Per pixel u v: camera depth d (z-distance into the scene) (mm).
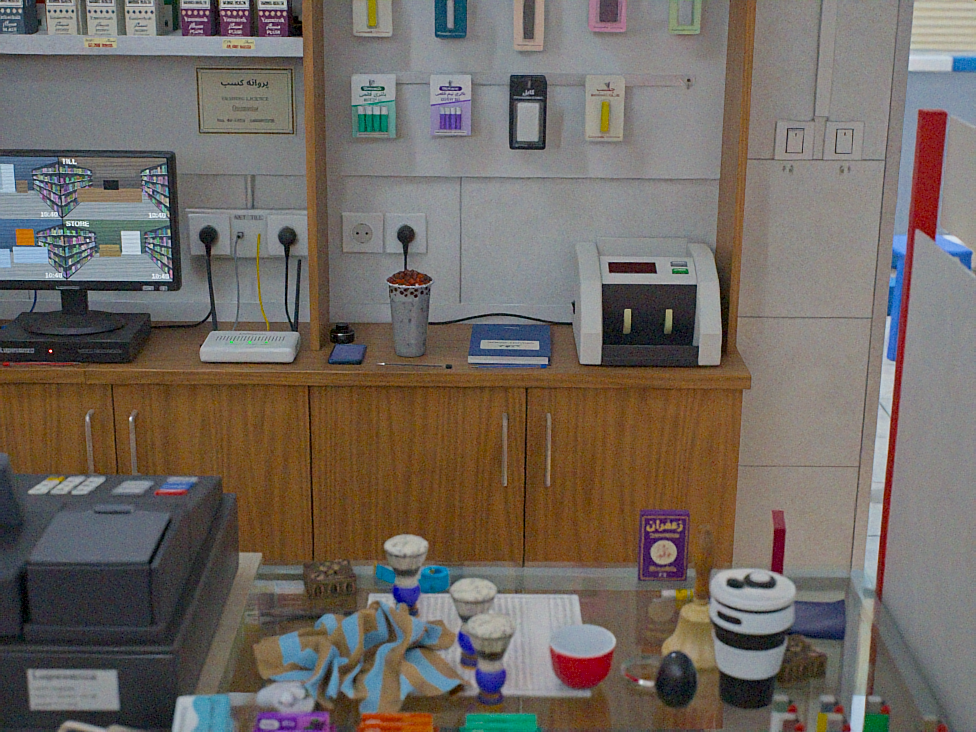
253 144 3181
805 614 1893
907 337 1895
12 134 3173
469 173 3200
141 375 2966
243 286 3281
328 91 3150
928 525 1799
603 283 3019
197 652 1713
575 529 3079
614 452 3032
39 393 2991
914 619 1854
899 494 1925
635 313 3043
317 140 3019
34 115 3162
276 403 2999
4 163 2950
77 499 1801
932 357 1789
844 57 3147
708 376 2971
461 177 3218
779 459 3401
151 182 2962
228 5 2915
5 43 2915
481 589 1735
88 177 2958
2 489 1649
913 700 1736
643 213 3239
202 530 1823
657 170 3200
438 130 3120
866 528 3445
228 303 3279
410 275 3013
